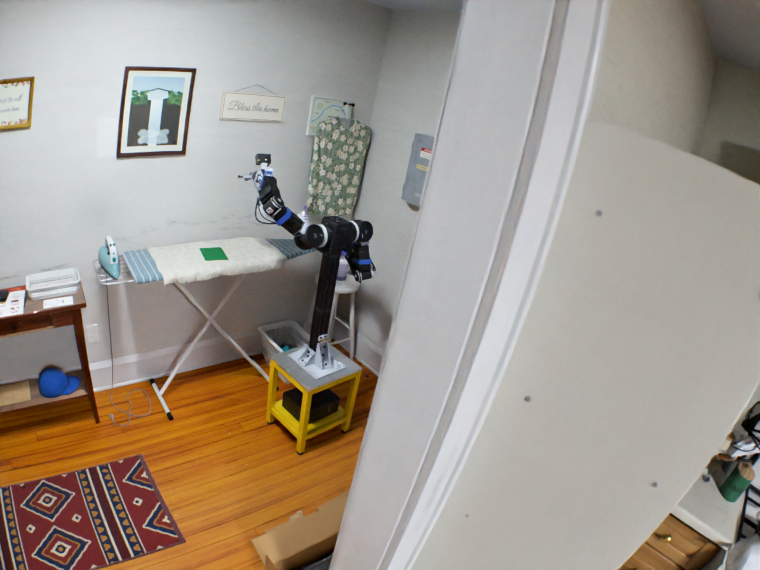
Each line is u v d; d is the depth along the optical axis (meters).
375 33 2.495
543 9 0.421
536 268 0.602
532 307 0.623
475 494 0.751
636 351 0.507
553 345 0.604
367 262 2.148
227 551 1.629
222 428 2.327
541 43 0.437
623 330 0.519
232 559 1.598
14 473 1.537
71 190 1.767
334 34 2.325
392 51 2.554
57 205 1.744
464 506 0.775
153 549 1.509
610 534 0.544
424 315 0.652
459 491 0.781
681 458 0.459
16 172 1.516
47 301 1.674
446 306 0.618
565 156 0.538
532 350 0.632
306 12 2.139
